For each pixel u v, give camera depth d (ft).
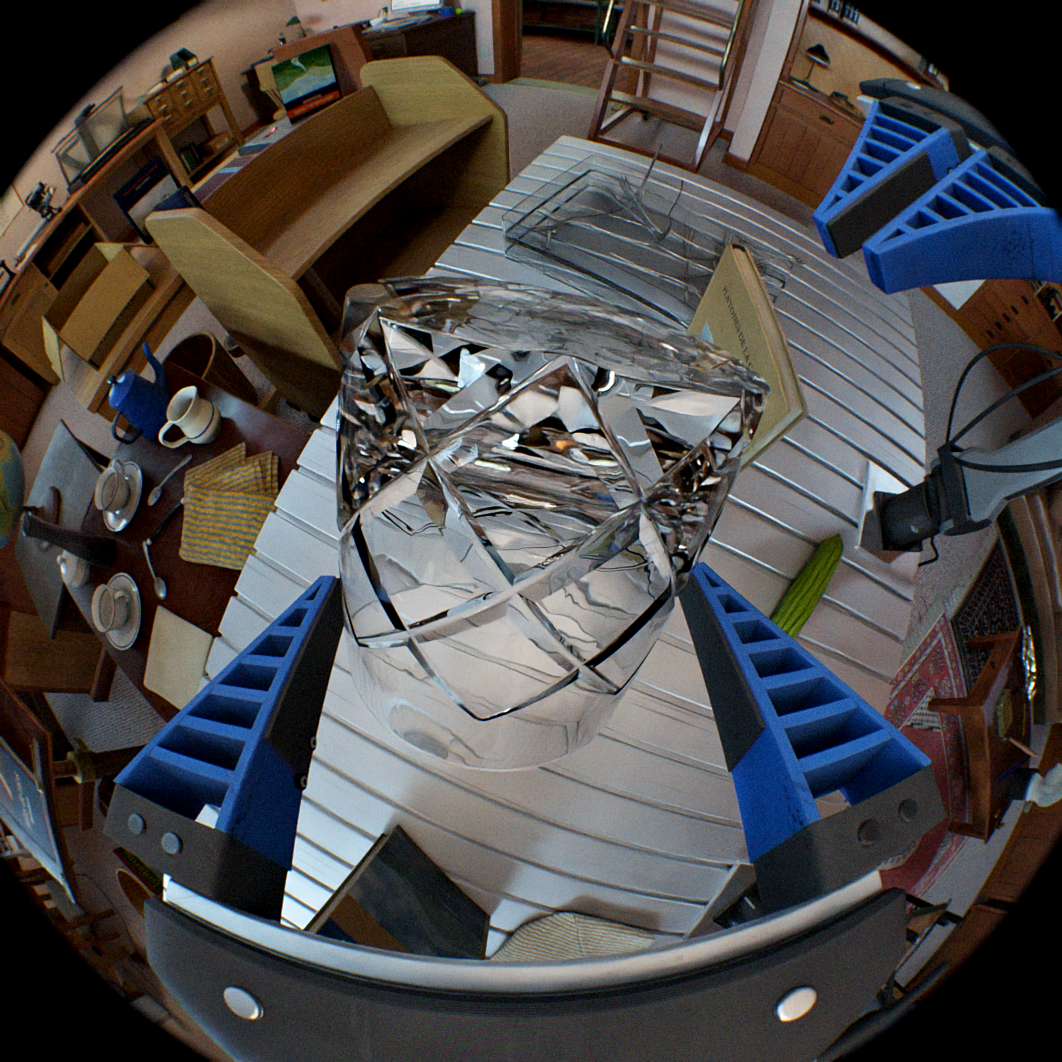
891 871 2.861
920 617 3.717
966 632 3.628
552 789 1.288
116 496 1.811
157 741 0.173
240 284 1.809
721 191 1.993
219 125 5.490
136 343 1.955
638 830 1.244
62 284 4.074
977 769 2.448
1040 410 4.207
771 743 0.188
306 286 2.547
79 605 1.841
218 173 2.086
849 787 0.194
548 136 5.665
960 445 4.298
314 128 1.946
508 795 1.283
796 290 1.789
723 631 0.261
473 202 3.182
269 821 0.178
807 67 2.943
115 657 1.777
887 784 0.164
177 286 2.043
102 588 1.678
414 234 3.268
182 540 1.816
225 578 1.907
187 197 1.250
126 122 2.448
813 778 0.174
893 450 1.579
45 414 4.559
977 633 3.611
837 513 1.532
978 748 2.480
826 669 0.219
